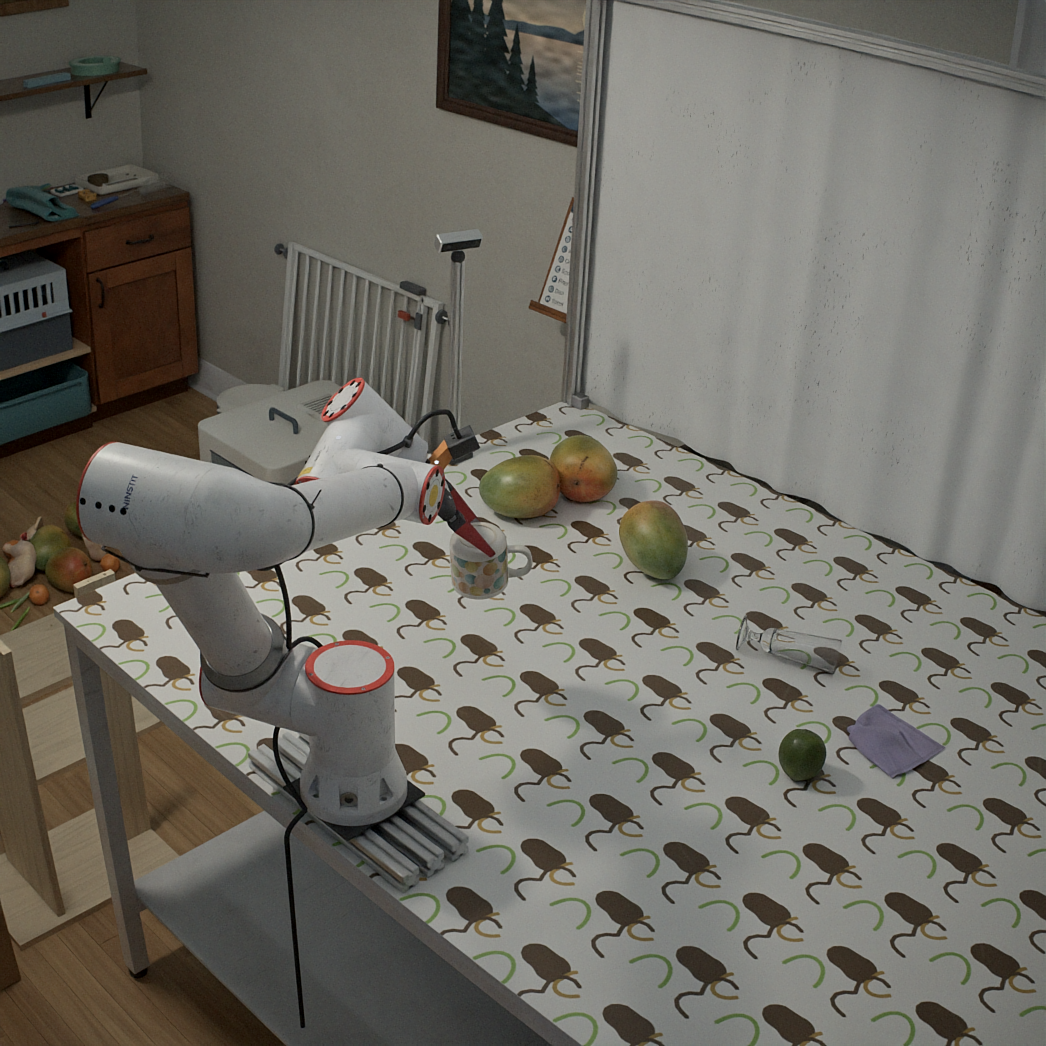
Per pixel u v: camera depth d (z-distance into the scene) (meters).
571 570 2.488
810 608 2.414
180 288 4.891
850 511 2.669
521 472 2.574
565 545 2.562
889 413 2.532
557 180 3.566
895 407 2.521
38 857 2.798
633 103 2.724
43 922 2.834
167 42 4.650
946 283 2.364
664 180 2.734
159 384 4.991
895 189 2.362
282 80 4.253
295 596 2.371
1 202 4.539
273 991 2.460
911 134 2.300
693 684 2.205
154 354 4.931
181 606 1.604
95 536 1.481
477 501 2.691
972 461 2.453
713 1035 1.589
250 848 2.787
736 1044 1.578
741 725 2.118
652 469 2.842
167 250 4.785
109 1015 2.652
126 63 4.692
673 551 2.410
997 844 1.895
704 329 2.797
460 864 1.828
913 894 1.805
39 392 4.594
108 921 2.878
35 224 4.411
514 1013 1.674
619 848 1.869
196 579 1.564
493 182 3.737
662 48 2.616
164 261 4.794
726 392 2.819
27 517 4.346
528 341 3.852
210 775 3.322
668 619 2.365
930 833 1.913
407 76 3.837
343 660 1.797
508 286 3.835
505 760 2.022
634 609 2.387
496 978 1.656
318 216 4.351
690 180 2.698
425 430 4.205
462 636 2.293
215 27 4.417
